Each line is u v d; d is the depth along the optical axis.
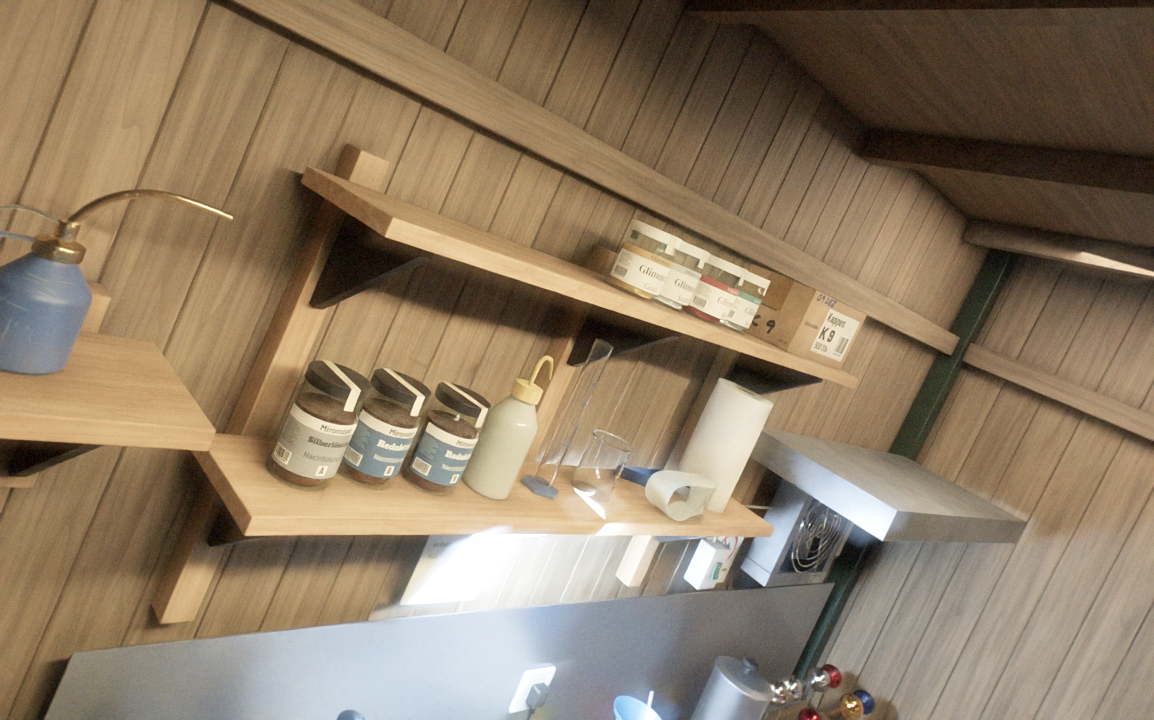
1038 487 2.237
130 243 0.871
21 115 0.771
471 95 1.033
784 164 1.596
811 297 1.406
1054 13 0.912
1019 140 1.523
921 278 2.177
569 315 1.328
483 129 1.109
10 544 0.904
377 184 0.989
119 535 0.980
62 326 0.698
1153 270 1.936
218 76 0.868
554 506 1.204
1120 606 2.070
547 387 1.324
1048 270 2.342
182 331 0.939
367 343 1.111
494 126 1.073
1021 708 2.156
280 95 0.915
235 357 0.993
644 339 1.231
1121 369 2.177
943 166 1.625
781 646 2.311
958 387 2.423
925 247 2.126
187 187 0.887
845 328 1.504
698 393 1.688
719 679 1.854
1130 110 1.245
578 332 1.322
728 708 1.824
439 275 1.148
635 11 1.212
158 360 0.839
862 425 2.270
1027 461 2.268
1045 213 1.949
